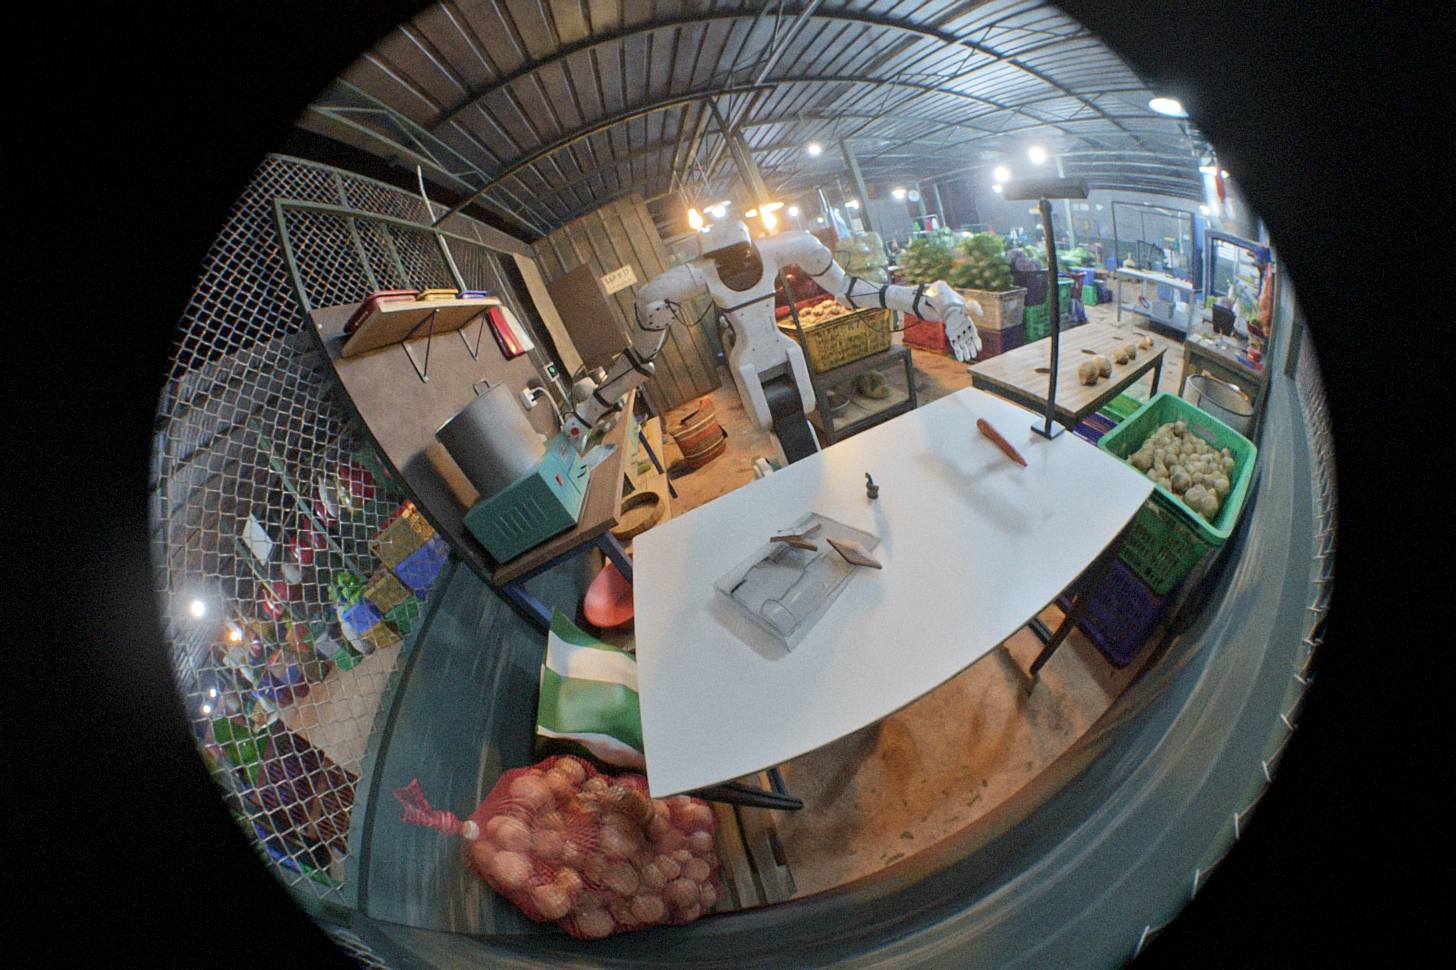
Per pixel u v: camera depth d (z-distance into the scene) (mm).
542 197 2391
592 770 535
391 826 222
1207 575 423
